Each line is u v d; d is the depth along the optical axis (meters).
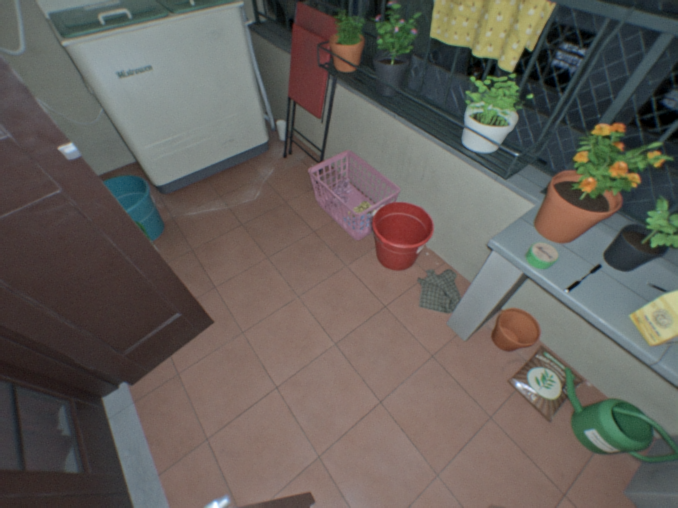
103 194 0.785
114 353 1.106
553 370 1.238
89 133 1.904
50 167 0.677
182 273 1.607
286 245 1.710
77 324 0.949
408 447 1.143
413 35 1.047
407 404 1.229
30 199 0.684
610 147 0.700
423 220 1.539
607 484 1.073
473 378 1.285
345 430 1.177
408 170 1.514
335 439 1.160
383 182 1.730
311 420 1.198
